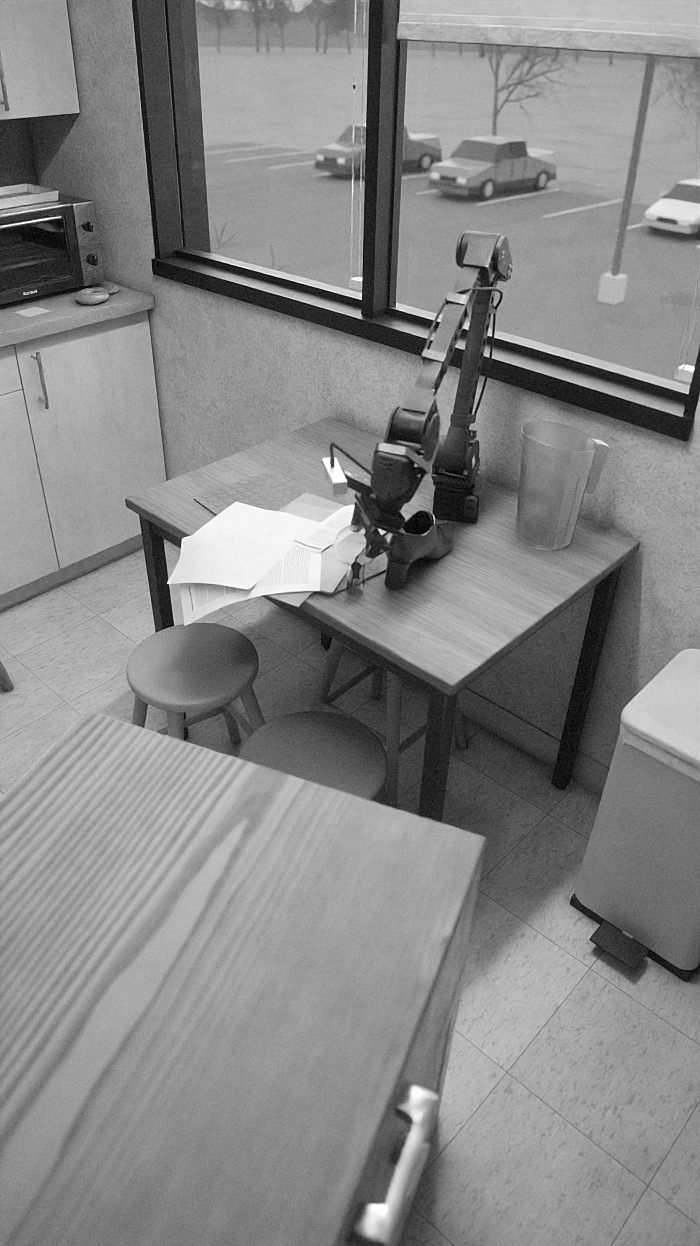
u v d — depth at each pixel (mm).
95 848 1061
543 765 2281
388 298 2075
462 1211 1413
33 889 1009
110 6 2206
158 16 2196
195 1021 880
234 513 1841
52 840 1069
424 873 1040
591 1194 1435
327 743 1702
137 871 1034
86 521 2827
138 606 2839
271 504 1877
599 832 1756
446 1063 1390
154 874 1031
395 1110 878
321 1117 804
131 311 2577
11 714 2401
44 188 2564
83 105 2460
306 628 2758
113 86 2334
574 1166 1473
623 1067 1620
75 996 899
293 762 1658
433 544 1650
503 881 1975
